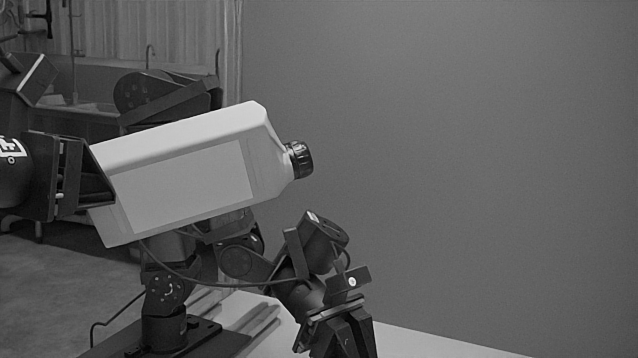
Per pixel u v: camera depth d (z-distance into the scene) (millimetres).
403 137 1041
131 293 3236
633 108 897
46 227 4180
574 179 949
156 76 799
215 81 833
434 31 984
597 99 913
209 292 1143
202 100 783
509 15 935
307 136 1110
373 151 1067
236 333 974
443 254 1058
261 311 1080
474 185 1011
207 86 786
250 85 1133
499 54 953
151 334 879
